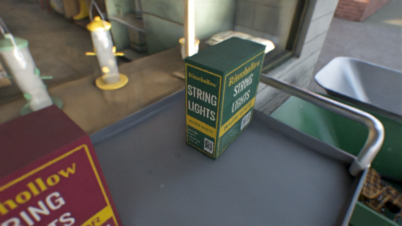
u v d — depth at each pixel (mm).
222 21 1933
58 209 220
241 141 489
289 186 403
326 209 371
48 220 217
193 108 405
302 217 358
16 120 221
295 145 487
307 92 494
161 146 466
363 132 1123
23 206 191
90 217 259
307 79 1930
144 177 404
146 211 353
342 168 442
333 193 396
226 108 386
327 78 1448
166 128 511
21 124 217
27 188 187
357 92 1611
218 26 1922
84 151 215
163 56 1436
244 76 395
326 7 1482
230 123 429
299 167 439
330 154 465
